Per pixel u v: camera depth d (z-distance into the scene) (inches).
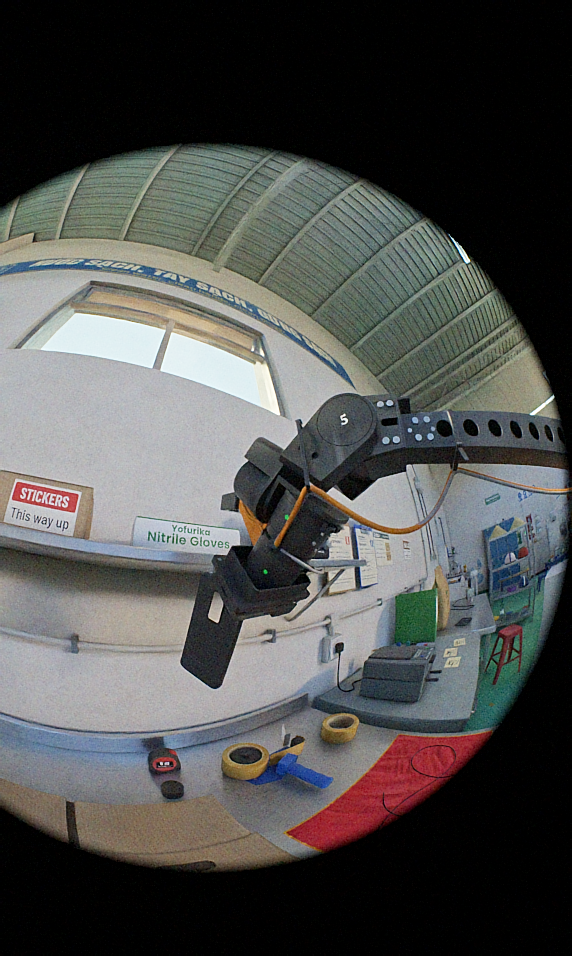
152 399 27.62
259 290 88.51
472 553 119.43
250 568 8.41
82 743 10.18
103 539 19.96
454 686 8.43
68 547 10.47
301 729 15.42
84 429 22.27
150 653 18.20
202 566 14.10
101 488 21.34
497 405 72.39
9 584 14.37
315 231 48.46
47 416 20.55
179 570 18.33
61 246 37.80
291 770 8.13
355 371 103.55
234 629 9.98
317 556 23.12
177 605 20.98
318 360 68.63
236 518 27.26
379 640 34.30
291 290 101.20
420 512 78.12
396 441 4.59
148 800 5.41
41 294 24.85
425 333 88.32
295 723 17.00
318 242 56.81
